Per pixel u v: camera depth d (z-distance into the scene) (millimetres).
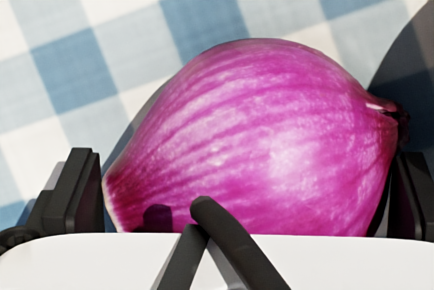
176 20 267
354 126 222
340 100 223
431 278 164
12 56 282
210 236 169
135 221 236
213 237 166
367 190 224
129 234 178
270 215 215
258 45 231
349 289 160
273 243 174
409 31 254
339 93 224
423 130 261
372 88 261
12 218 298
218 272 165
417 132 262
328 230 220
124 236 177
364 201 224
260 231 217
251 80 221
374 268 166
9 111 287
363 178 222
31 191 293
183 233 176
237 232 160
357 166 220
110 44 274
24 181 293
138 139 238
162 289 155
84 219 224
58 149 287
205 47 268
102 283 163
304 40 261
